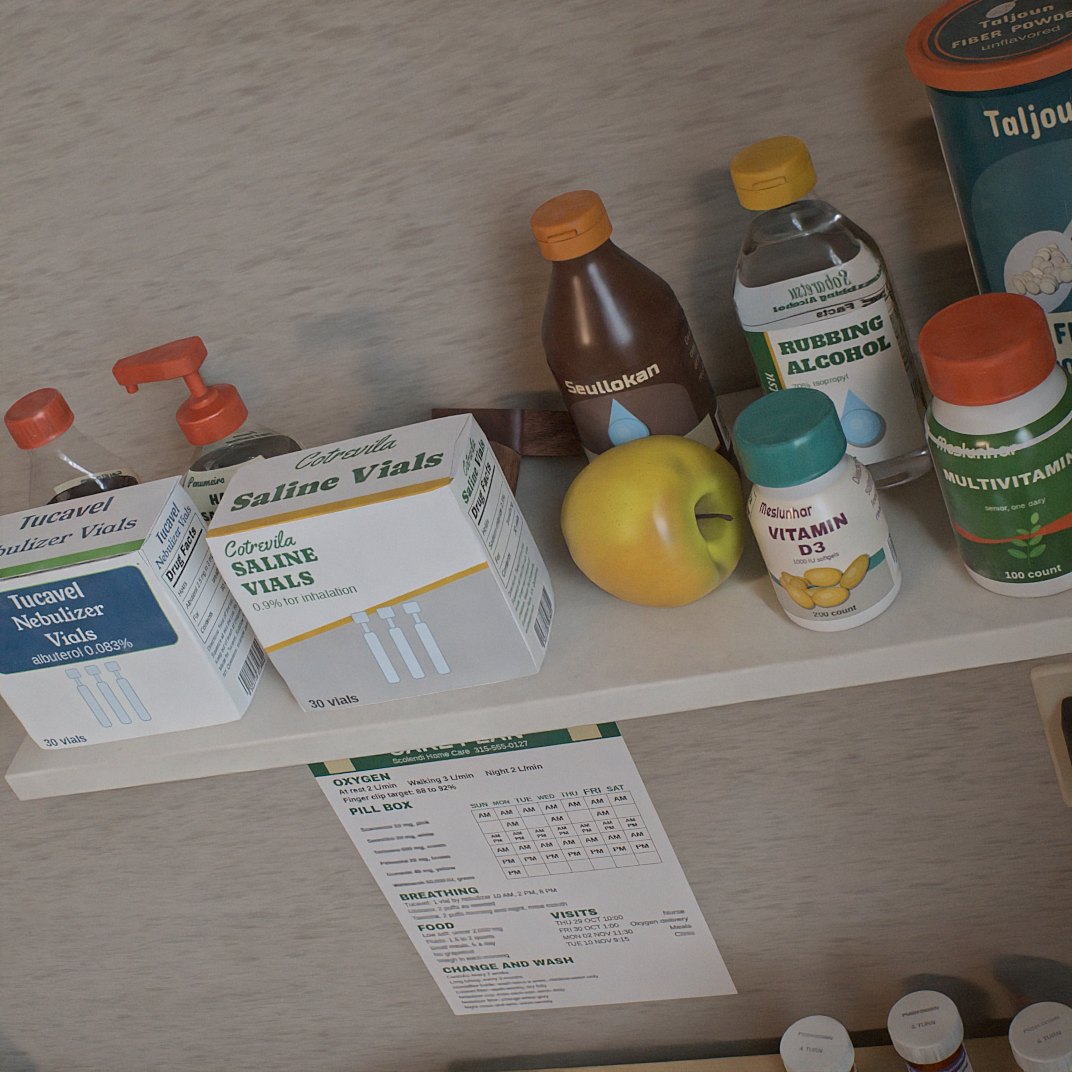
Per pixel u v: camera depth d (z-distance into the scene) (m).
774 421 0.701
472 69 0.844
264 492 0.793
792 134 0.825
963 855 1.074
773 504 0.708
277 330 0.960
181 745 0.851
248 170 0.905
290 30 0.854
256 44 0.862
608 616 0.801
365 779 1.155
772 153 0.729
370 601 0.779
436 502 0.741
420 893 1.211
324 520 0.759
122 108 0.901
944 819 1.059
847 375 0.758
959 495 0.684
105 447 1.039
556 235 0.769
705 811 1.101
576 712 0.770
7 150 0.932
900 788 1.052
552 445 0.897
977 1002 1.151
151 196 0.928
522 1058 1.300
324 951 1.277
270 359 0.973
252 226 0.925
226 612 0.851
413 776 1.143
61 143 0.922
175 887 1.273
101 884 1.292
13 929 1.354
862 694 1.016
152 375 0.864
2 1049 1.465
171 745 0.855
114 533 0.816
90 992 1.381
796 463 0.689
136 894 1.289
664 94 0.828
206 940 1.302
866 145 0.819
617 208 0.869
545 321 0.804
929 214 0.832
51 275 0.974
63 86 0.901
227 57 0.870
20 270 0.977
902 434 0.772
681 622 0.777
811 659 0.723
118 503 0.840
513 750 1.107
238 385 0.989
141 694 0.850
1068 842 1.047
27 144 0.927
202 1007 1.356
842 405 0.767
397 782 1.150
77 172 0.930
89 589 0.817
